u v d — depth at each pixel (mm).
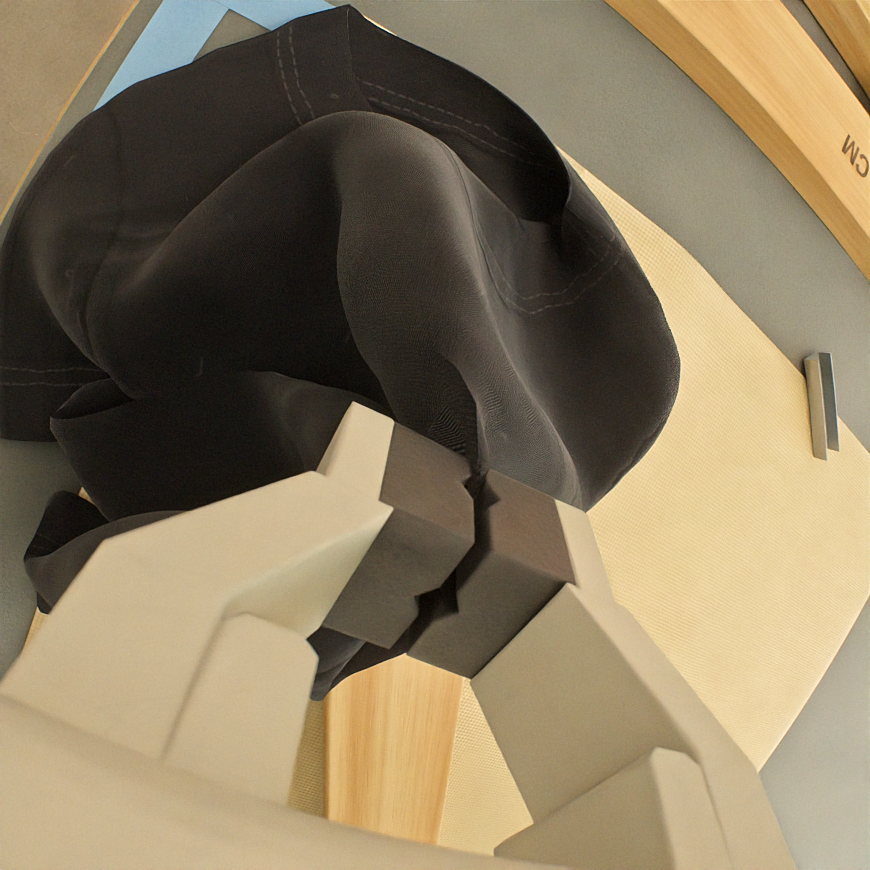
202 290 119
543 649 50
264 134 141
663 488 203
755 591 232
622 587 207
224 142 139
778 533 229
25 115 796
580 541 57
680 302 186
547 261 167
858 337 223
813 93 170
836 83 172
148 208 136
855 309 219
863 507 247
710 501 211
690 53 161
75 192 127
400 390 75
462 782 209
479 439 59
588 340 169
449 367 64
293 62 137
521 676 52
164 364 125
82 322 115
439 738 175
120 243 128
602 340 166
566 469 91
